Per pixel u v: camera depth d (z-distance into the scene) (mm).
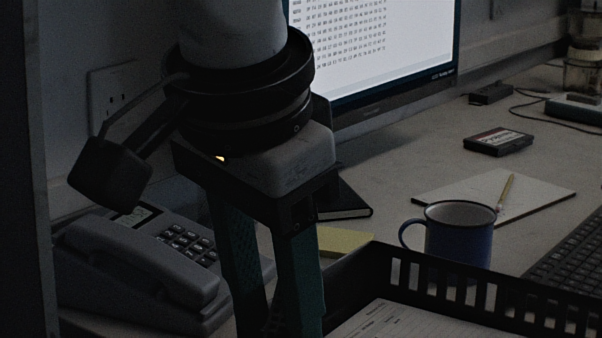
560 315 1052
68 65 1236
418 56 1590
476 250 1189
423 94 1630
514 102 2021
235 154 460
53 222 1235
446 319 1108
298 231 487
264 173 452
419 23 1572
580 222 1404
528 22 2299
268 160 450
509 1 2174
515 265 1264
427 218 1200
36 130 878
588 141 1777
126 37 1306
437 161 1654
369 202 1472
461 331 1081
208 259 1177
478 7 2080
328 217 1399
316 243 502
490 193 1493
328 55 1393
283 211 463
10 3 846
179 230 1217
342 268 1124
